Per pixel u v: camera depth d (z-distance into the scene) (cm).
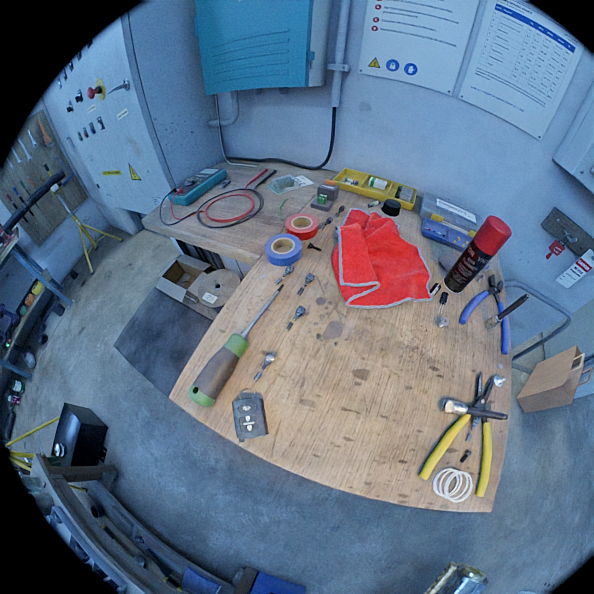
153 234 154.8
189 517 58.7
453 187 45.3
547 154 26.1
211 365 21.8
